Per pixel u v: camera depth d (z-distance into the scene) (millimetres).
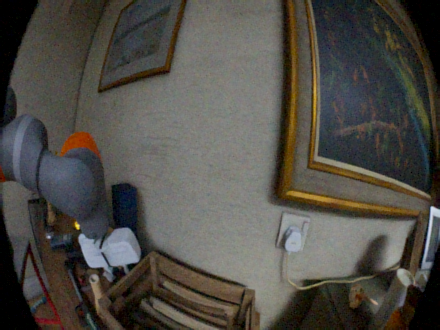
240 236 376
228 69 365
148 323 207
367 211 223
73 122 712
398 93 169
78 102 710
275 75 332
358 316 111
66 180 131
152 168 449
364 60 223
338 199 255
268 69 336
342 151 274
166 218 442
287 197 288
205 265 411
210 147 389
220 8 361
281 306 347
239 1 342
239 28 349
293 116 277
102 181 233
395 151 199
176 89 412
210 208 396
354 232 278
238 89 361
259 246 363
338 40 249
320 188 280
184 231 424
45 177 93
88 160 187
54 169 110
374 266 237
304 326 249
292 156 284
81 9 391
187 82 401
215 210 392
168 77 420
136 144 469
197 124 396
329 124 282
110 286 284
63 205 127
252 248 368
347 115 264
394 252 192
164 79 424
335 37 251
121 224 325
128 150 484
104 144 545
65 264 206
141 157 463
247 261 373
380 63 194
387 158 216
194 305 295
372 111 232
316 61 273
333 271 298
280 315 348
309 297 320
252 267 370
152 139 444
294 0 256
